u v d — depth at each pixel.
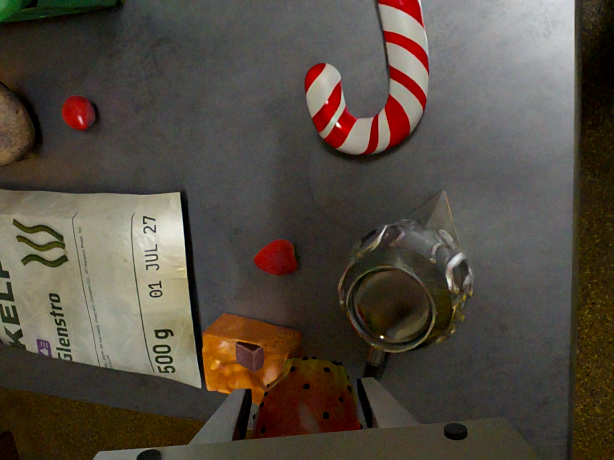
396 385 0.345
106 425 1.700
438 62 0.279
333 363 0.229
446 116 0.285
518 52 0.264
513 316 0.302
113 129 0.373
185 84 0.341
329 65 0.288
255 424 0.219
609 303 1.016
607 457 1.102
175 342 0.375
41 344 0.411
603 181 0.961
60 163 0.401
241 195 0.349
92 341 0.388
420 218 0.288
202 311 0.390
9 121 0.364
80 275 0.372
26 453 1.929
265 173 0.337
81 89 0.374
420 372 0.335
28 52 0.383
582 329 1.049
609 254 0.991
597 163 0.956
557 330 0.295
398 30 0.262
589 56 0.914
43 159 0.407
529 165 0.277
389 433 0.137
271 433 0.208
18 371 0.498
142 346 0.374
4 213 0.386
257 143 0.333
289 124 0.321
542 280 0.291
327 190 0.324
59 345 0.403
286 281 0.354
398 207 0.310
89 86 0.371
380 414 0.192
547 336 0.298
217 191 0.355
